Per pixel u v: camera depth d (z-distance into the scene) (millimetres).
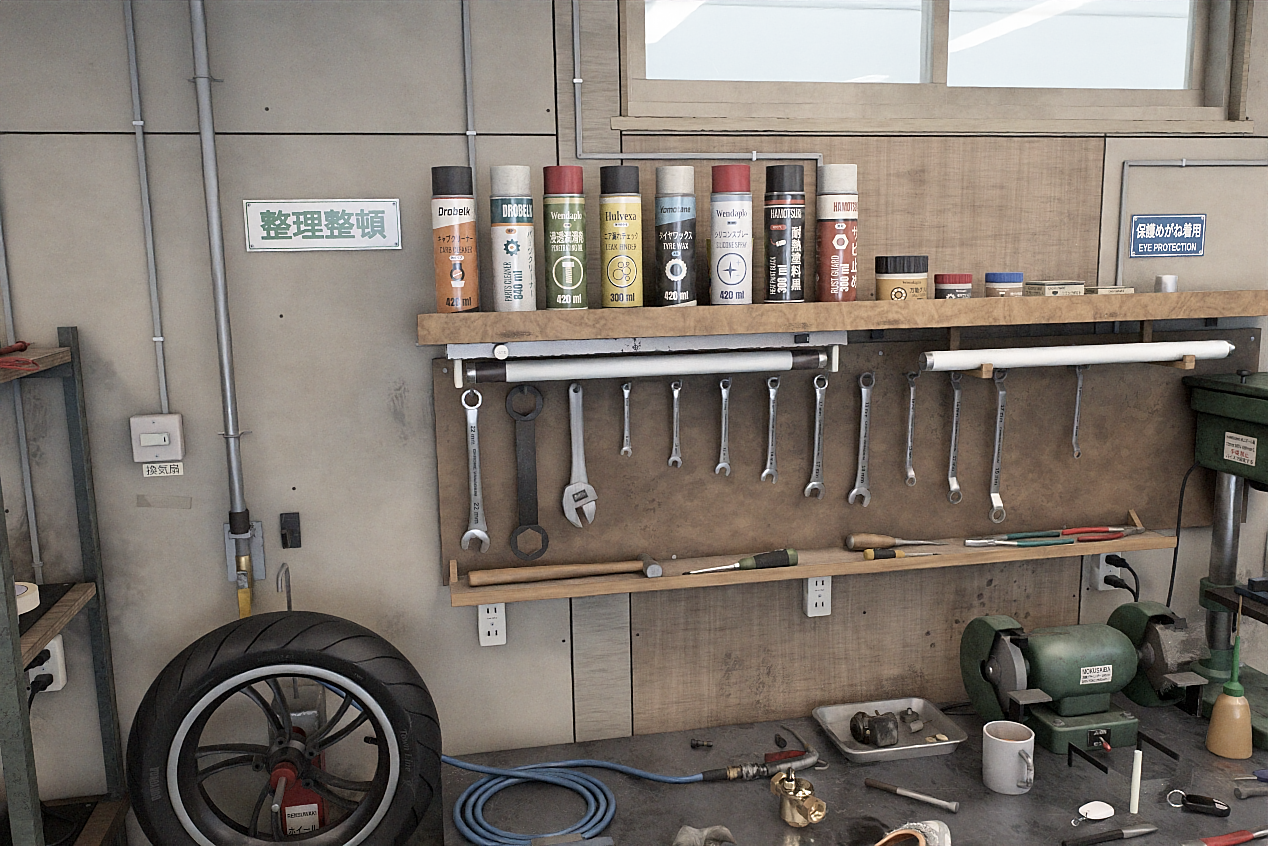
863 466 1887
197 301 1668
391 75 1671
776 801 1693
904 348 1897
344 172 1681
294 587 1770
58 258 1618
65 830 1640
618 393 1804
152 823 1518
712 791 1728
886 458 1924
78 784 1750
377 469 1766
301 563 1766
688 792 1726
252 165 1652
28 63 1567
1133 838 1570
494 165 1725
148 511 1703
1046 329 1973
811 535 1919
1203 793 1694
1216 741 1816
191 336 1674
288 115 1650
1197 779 1738
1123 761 1803
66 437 1661
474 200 1607
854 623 1990
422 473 1782
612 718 1919
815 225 1851
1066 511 2017
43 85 1576
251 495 1732
